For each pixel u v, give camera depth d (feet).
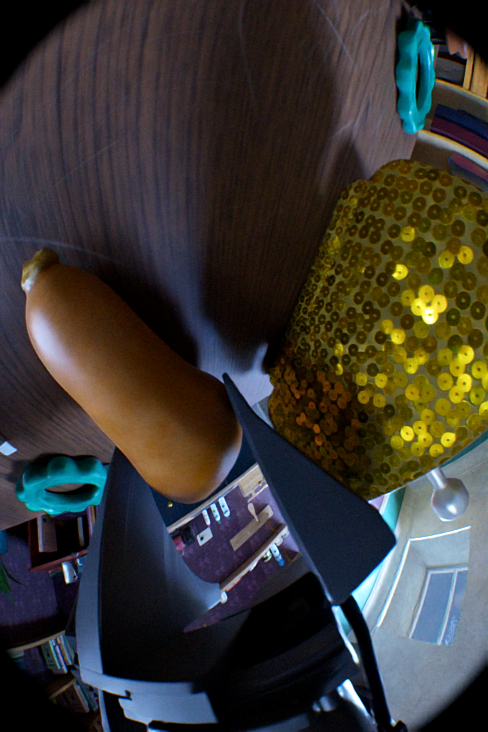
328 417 0.286
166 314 0.228
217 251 0.217
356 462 0.237
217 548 3.541
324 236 0.315
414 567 2.870
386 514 4.581
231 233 0.212
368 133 0.186
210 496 3.270
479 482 2.123
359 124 0.167
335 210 0.276
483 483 1.947
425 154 1.978
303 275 0.373
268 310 0.377
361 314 0.213
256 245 0.248
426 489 4.364
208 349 0.333
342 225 0.268
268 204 0.212
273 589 0.177
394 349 0.176
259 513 4.330
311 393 0.320
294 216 0.251
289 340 0.455
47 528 1.541
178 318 0.245
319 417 0.306
